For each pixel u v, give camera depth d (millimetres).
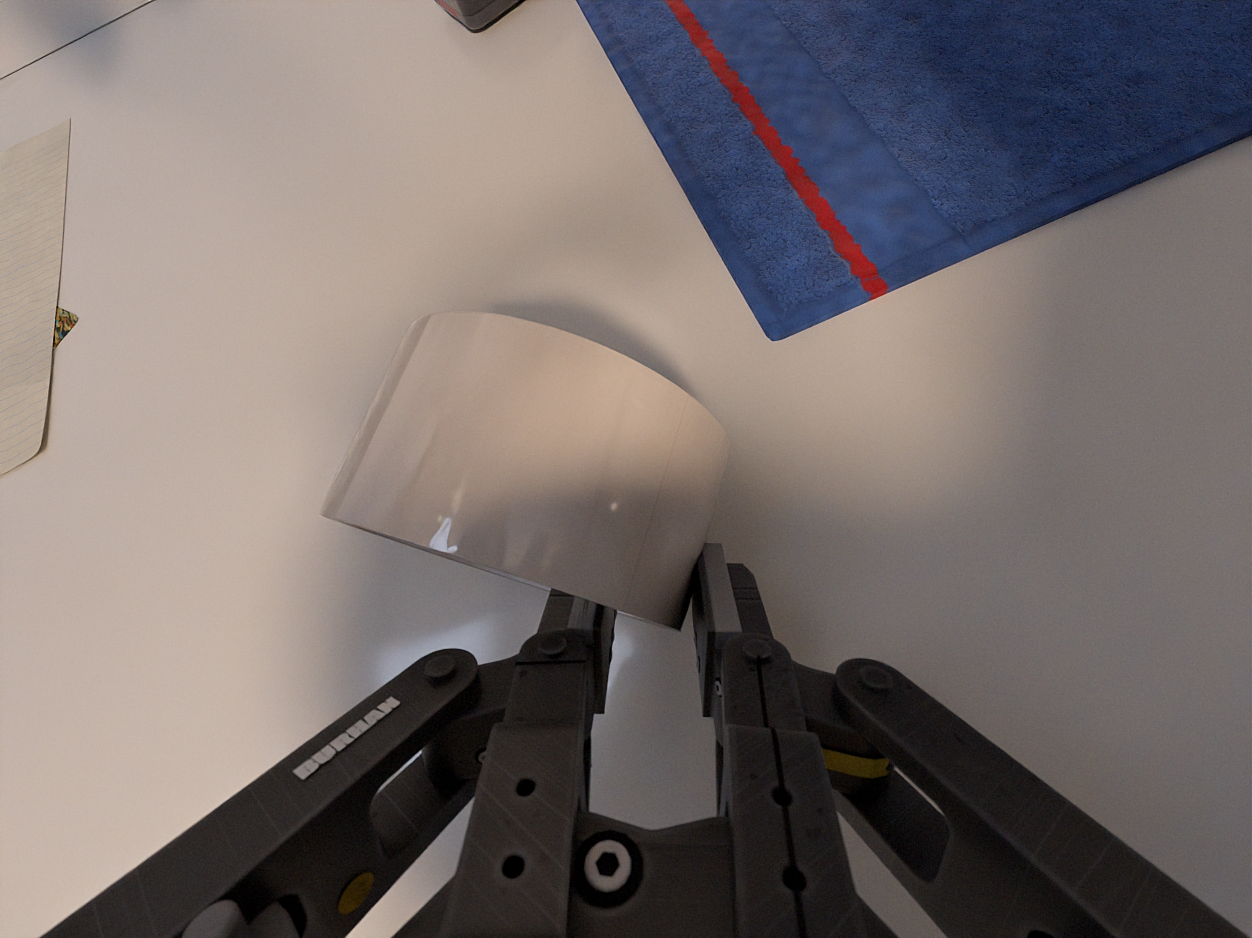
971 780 69
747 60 243
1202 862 127
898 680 85
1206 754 133
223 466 228
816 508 173
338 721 79
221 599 206
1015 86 208
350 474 105
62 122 357
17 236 320
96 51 384
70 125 355
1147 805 132
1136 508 154
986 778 69
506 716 79
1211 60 195
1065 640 147
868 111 219
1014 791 67
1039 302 181
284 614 198
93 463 245
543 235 237
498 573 171
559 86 269
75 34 393
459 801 89
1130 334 171
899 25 231
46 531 236
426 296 238
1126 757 136
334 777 70
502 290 231
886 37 230
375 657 185
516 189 250
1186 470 155
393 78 300
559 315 220
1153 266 177
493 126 268
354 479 103
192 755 187
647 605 105
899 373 182
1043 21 216
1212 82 192
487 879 54
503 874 56
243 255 273
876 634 157
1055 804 66
